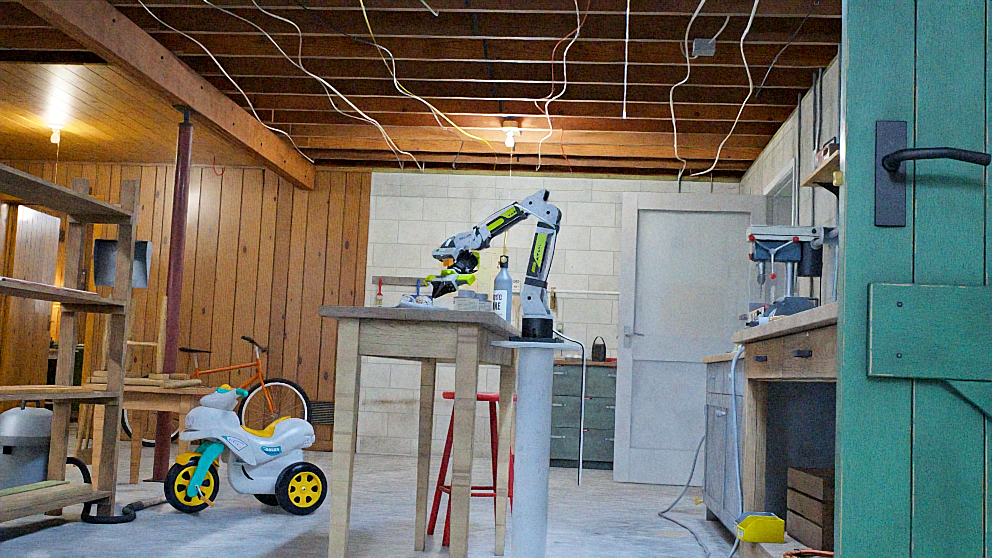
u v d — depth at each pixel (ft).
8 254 31.405
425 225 29.847
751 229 17.776
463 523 9.027
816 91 19.485
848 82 5.006
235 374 29.843
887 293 4.835
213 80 22.400
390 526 15.848
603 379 27.531
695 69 20.364
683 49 19.068
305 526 15.467
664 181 29.416
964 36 4.964
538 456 10.292
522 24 17.982
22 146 29.033
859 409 4.857
